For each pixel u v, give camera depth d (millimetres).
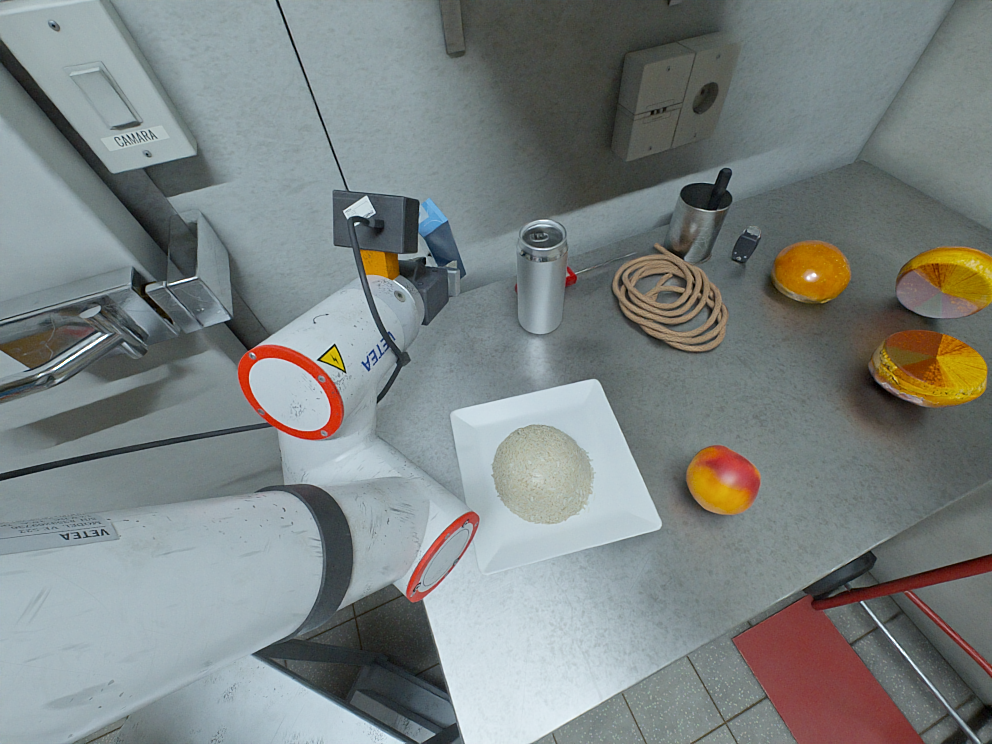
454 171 563
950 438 520
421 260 528
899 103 804
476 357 624
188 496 705
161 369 508
